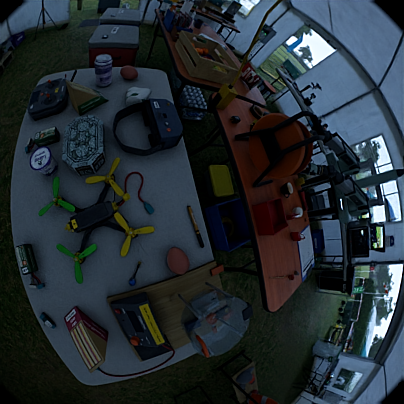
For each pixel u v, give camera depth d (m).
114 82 0.401
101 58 0.272
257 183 0.569
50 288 0.225
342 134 1.689
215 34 0.972
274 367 1.382
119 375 0.228
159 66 1.429
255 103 0.835
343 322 2.970
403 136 0.694
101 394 0.457
